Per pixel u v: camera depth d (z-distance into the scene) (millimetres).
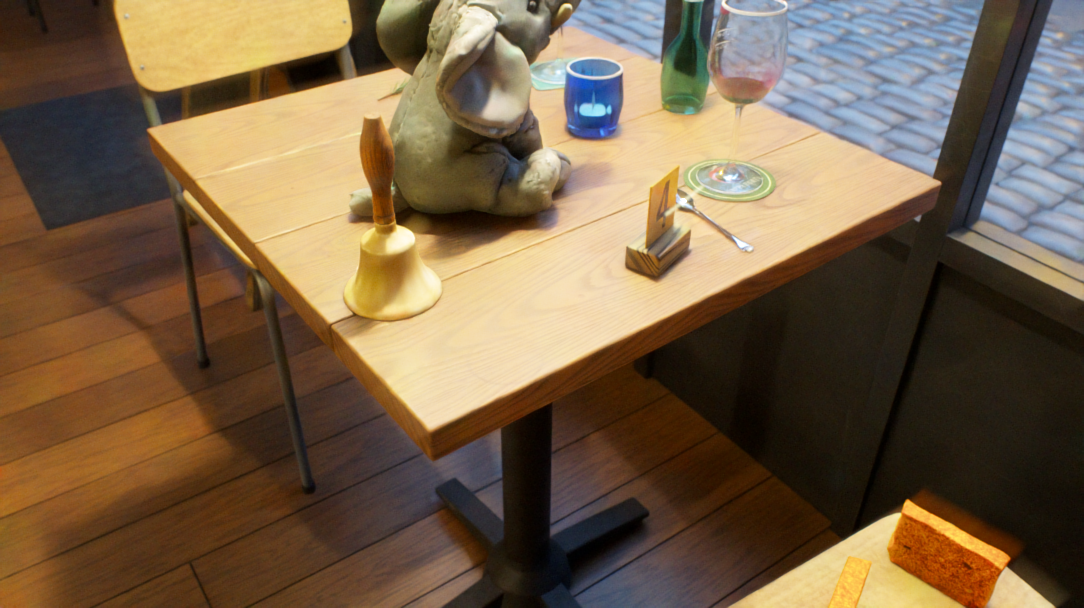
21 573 1418
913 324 1214
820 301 1364
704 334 1630
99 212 2345
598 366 699
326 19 1605
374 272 711
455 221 847
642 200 884
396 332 704
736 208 871
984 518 1245
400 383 654
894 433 1329
